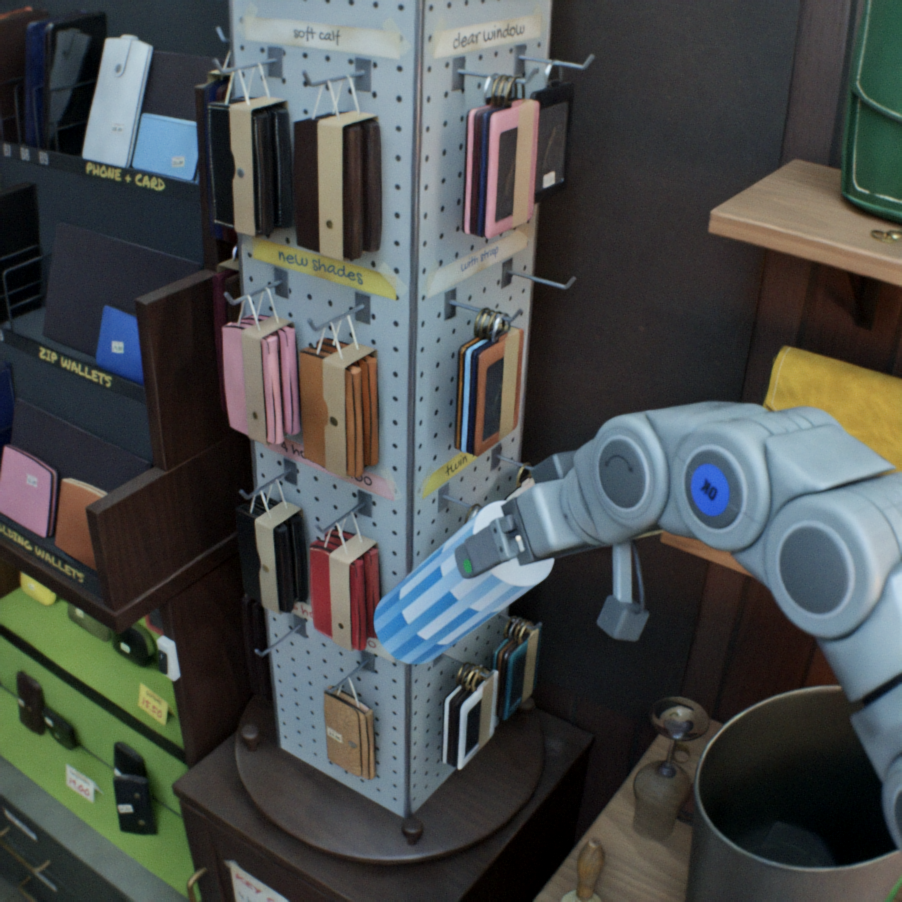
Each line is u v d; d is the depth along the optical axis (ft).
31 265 4.430
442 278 3.080
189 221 3.823
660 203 3.540
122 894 5.208
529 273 3.528
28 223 4.304
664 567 4.192
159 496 3.947
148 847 5.462
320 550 3.428
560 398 4.132
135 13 4.008
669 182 3.487
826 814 3.362
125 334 3.970
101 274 4.112
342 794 4.263
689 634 4.262
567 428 4.175
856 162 2.651
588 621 4.547
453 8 2.683
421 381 3.173
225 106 2.837
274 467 3.666
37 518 4.257
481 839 4.119
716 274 3.536
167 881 5.277
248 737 4.362
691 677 4.370
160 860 5.394
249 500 4.426
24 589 6.268
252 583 3.709
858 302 3.069
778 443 1.900
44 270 4.501
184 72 3.903
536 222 3.447
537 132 2.881
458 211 3.038
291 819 4.134
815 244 2.546
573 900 3.358
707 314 3.620
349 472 3.191
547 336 4.043
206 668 4.533
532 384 4.181
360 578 3.397
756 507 1.901
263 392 3.245
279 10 2.817
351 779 4.261
